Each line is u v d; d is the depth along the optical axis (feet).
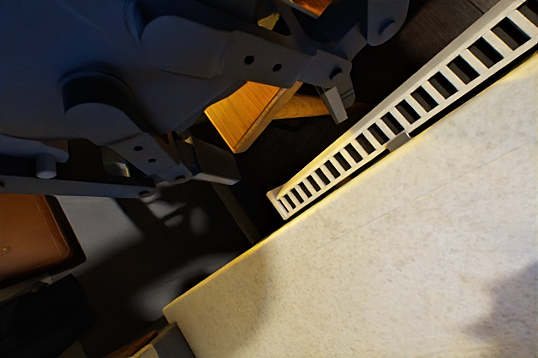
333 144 1.314
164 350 1.038
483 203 0.338
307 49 0.206
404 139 0.998
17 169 0.234
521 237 0.323
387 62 2.641
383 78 2.702
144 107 0.214
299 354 0.656
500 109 0.303
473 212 0.347
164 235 3.458
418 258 0.408
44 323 2.052
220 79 0.217
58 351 2.091
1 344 1.695
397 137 1.011
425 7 2.339
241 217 4.502
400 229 0.413
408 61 2.527
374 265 0.459
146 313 2.799
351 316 0.521
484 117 0.314
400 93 0.998
